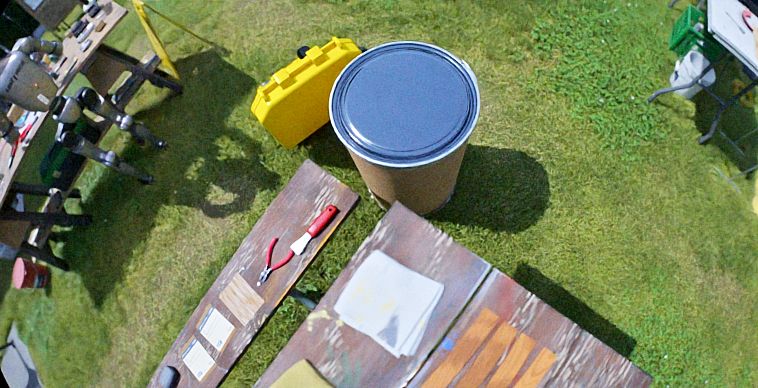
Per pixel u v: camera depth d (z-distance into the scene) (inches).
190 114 69.11
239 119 64.94
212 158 64.23
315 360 22.52
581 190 52.33
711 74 47.79
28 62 27.70
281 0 77.20
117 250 60.49
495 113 59.48
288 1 77.11
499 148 57.27
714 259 43.79
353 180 57.82
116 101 60.54
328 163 60.35
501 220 52.70
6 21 100.14
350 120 33.11
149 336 53.89
